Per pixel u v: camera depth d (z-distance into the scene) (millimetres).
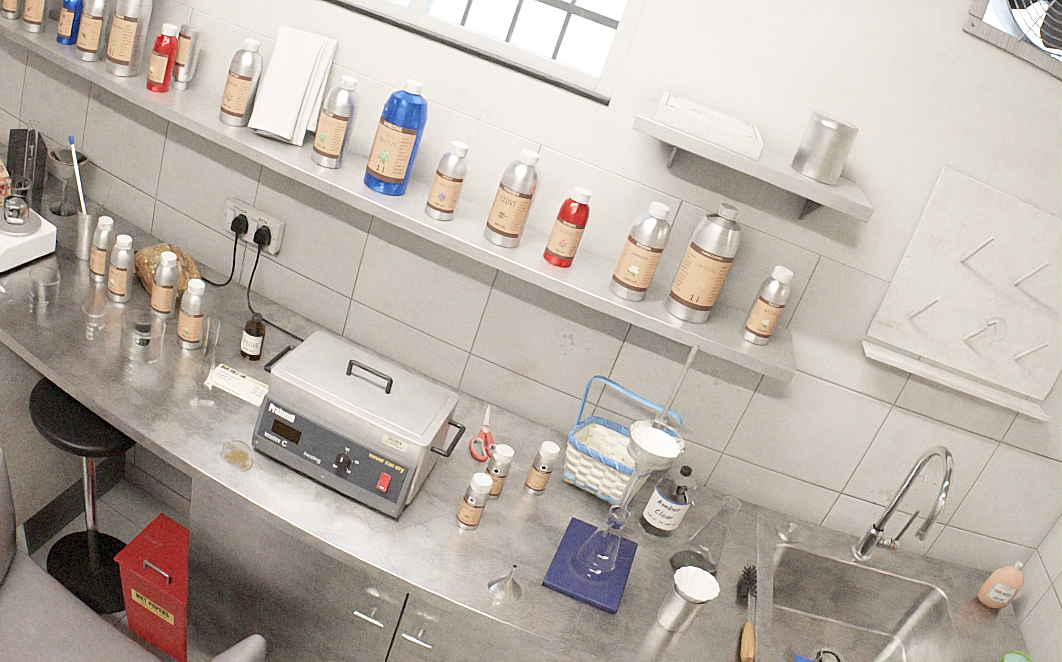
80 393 1224
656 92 1547
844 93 1479
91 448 1411
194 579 1329
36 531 1621
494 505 1421
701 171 1562
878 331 1548
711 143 1345
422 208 1537
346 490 1281
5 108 1890
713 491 1696
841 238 1537
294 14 1652
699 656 1179
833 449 1632
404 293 1738
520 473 1545
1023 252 1457
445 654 1233
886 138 1481
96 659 1050
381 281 1743
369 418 1290
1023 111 1415
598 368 1689
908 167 1483
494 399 1752
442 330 1739
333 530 1200
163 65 1570
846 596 1565
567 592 1241
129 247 1512
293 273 1785
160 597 1481
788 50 1483
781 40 1482
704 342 1417
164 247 1657
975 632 1380
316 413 1301
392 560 1187
